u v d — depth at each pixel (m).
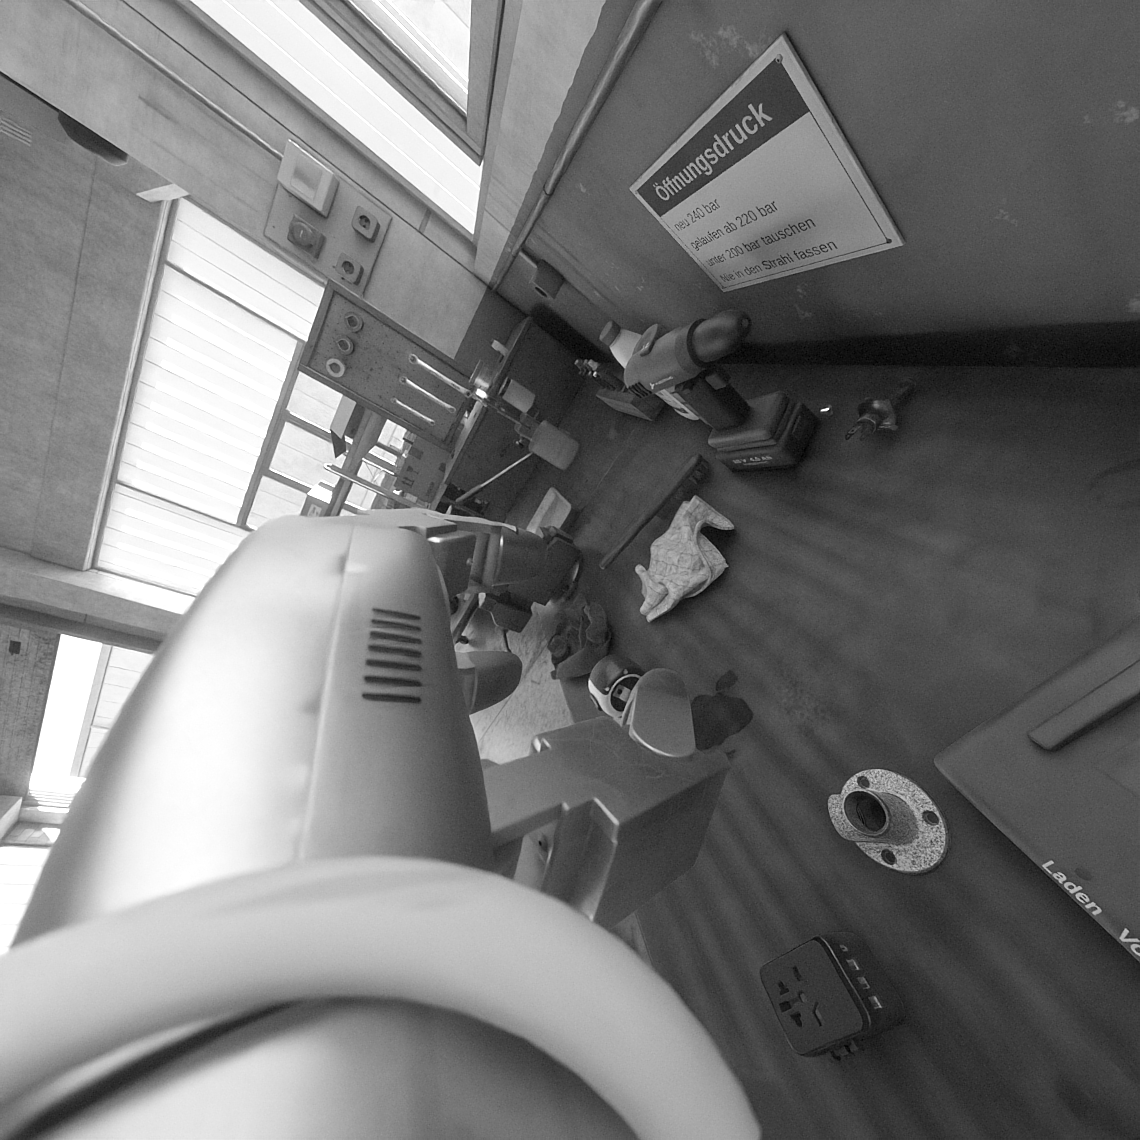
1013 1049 0.234
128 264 4.109
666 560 0.656
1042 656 0.284
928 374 0.431
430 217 1.482
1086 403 0.317
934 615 0.345
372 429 2.449
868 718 0.355
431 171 1.188
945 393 0.409
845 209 0.382
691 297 0.722
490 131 0.779
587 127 0.468
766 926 0.358
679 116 0.403
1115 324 0.335
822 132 0.332
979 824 0.278
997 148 0.278
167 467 5.129
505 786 0.061
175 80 1.170
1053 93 0.239
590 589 0.855
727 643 0.511
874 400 0.472
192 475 5.236
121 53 1.154
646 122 0.434
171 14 1.144
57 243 3.960
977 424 0.374
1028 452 0.335
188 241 4.237
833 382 0.533
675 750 0.080
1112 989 0.217
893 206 0.357
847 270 0.453
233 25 1.091
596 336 1.345
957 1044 0.251
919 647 0.345
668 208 0.533
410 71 0.763
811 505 0.487
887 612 0.375
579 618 0.834
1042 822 0.226
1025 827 0.230
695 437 0.750
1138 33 0.203
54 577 5.052
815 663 0.411
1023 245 0.323
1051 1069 0.222
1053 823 0.223
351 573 0.058
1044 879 0.248
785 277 0.525
